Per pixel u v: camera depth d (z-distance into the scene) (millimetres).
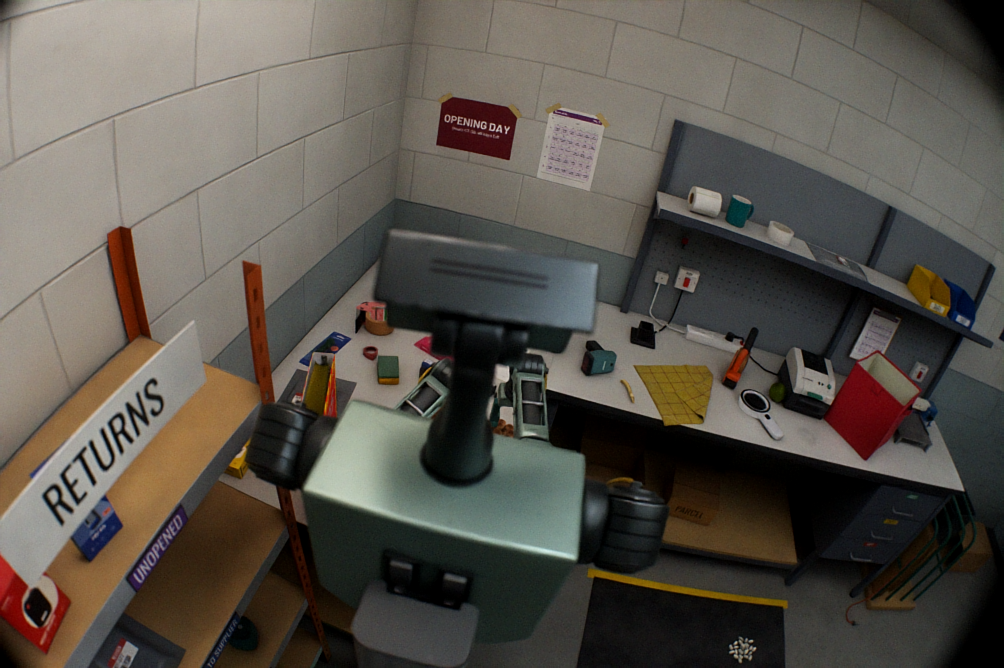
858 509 1704
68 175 630
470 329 455
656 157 1855
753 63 1557
